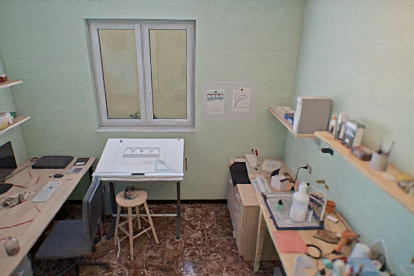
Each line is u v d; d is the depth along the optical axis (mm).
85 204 2069
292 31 2864
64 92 3039
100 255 2784
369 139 1772
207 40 2874
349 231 1800
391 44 1576
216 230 3169
